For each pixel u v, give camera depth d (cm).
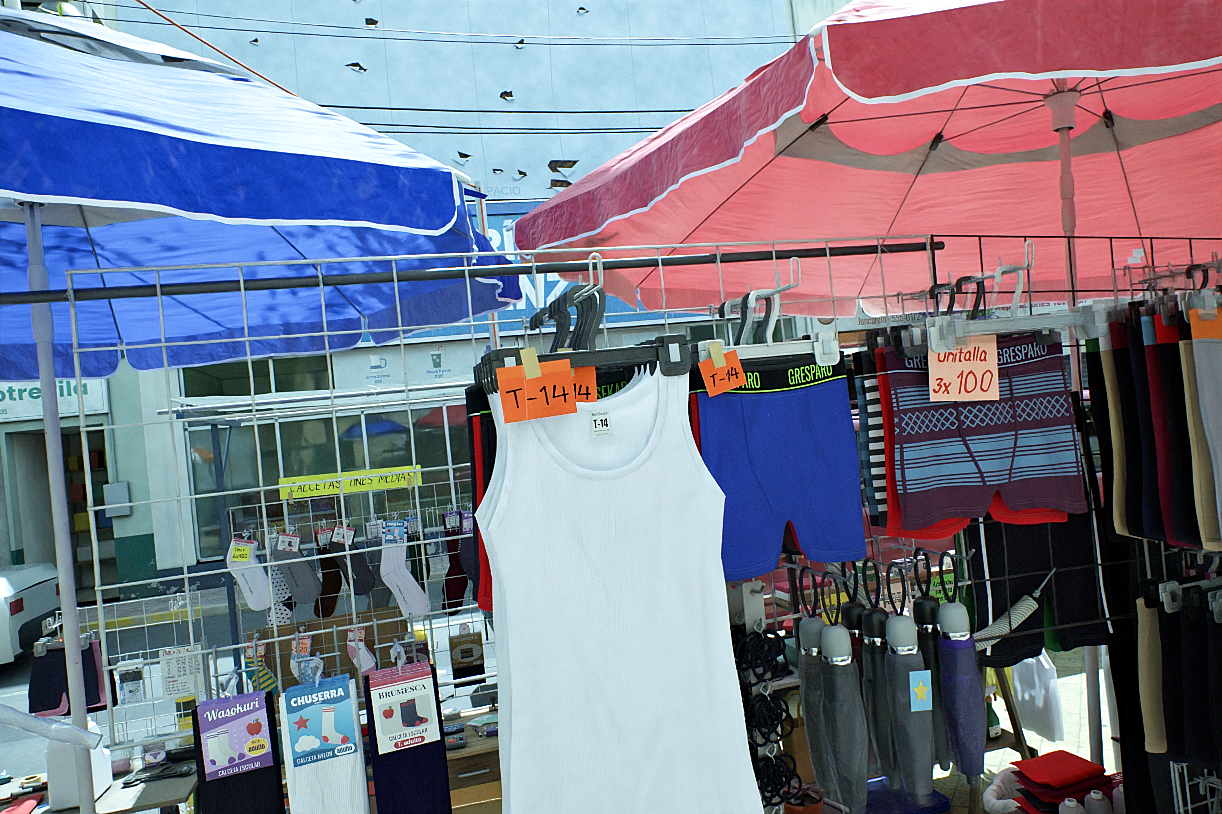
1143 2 103.5
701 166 142.4
